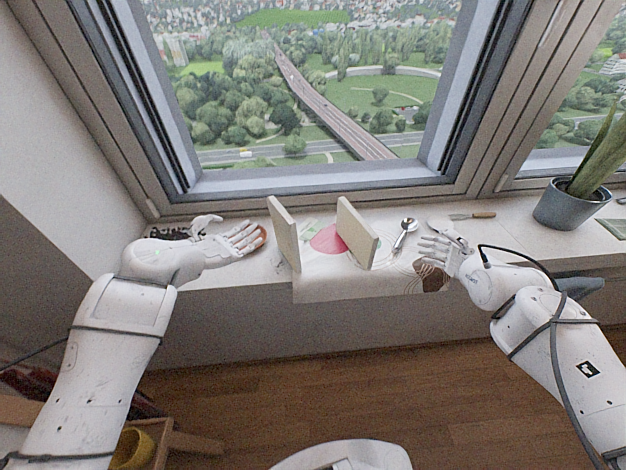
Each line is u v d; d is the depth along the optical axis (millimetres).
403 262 791
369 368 1199
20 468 221
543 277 391
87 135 723
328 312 946
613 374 273
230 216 986
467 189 1000
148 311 322
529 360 334
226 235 564
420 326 1103
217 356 1141
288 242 710
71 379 261
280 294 798
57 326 853
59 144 634
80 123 702
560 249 817
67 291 728
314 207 991
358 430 1026
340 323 1017
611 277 945
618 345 1244
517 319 354
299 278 758
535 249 821
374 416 1059
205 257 469
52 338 905
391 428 1028
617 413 253
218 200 940
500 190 1030
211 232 930
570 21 647
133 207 900
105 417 259
